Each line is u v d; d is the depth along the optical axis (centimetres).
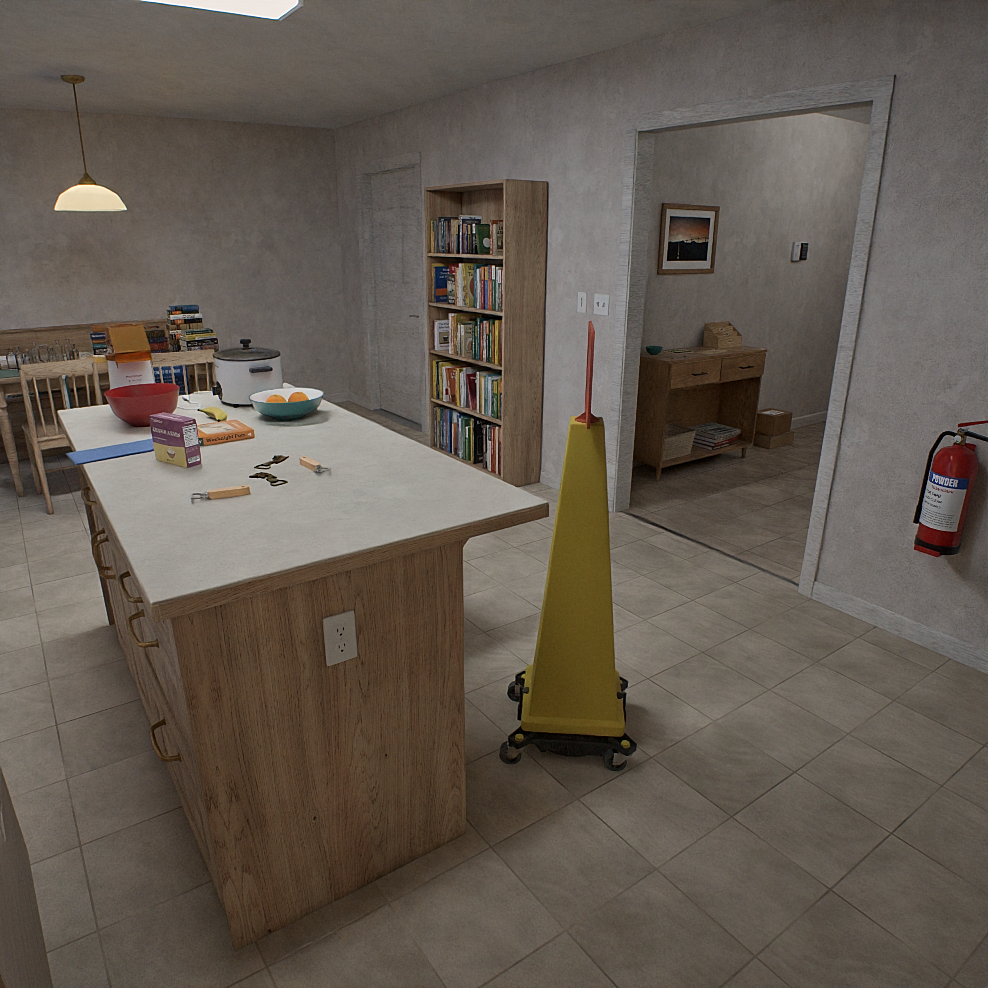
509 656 273.0
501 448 443.0
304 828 158.1
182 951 156.1
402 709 164.9
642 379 460.7
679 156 444.6
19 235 506.8
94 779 207.2
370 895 171.6
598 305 393.6
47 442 401.5
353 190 607.6
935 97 237.5
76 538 376.3
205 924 162.9
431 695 169.0
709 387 522.2
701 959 155.5
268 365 263.1
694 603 312.9
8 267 508.5
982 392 244.8
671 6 283.2
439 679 169.0
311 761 154.0
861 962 153.7
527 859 182.4
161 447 198.7
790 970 152.5
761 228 510.0
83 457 202.7
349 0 278.5
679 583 331.1
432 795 178.8
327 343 669.2
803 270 553.4
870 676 259.4
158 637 149.3
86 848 182.9
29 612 300.6
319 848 162.3
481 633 288.8
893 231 258.8
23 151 493.4
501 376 446.4
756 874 177.3
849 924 162.9
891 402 272.3
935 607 272.9
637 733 230.1
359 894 171.9
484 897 171.4
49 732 226.8
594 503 196.4
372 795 167.1
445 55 366.6
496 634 288.1
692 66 314.2
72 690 248.7
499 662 269.1
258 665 140.0
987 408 244.5
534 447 456.3
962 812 195.3
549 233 414.9
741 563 351.7
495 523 163.6
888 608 289.1
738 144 472.3
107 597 288.2
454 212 473.7
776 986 149.0
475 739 227.3
